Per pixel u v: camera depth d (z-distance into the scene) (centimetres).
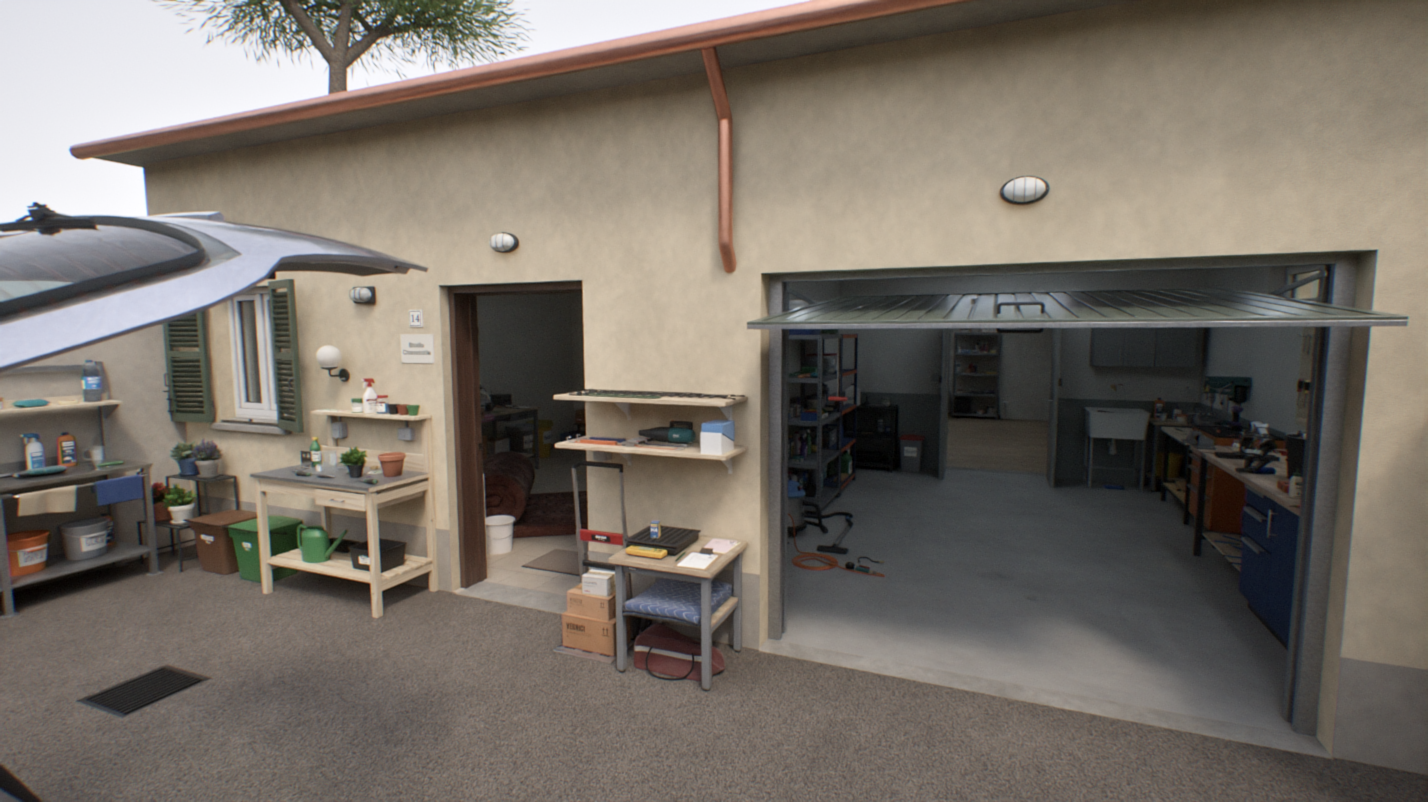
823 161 347.4
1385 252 266.4
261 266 124.5
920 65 325.4
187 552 561.6
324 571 448.7
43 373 487.0
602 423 413.6
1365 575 278.1
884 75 332.1
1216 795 264.4
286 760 287.9
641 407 402.1
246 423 543.4
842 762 285.3
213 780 275.1
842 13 298.3
